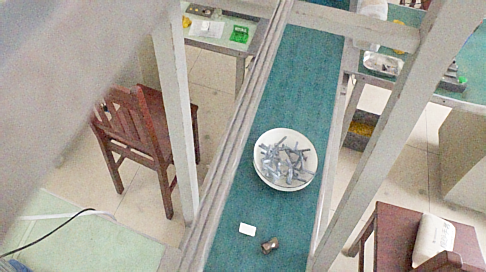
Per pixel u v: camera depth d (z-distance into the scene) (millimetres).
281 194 1135
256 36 1625
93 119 1580
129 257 1036
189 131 820
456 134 1822
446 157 1879
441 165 1920
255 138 1275
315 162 1150
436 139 2157
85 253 1049
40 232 1095
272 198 1128
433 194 1933
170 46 615
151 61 2141
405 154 2104
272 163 1139
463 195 1732
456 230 1338
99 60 79
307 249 1025
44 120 66
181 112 737
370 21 464
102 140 1696
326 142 1249
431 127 2216
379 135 564
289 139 1231
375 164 610
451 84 1347
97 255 1044
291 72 1472
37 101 63
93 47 76
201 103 2437
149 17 97
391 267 1271
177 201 1992
